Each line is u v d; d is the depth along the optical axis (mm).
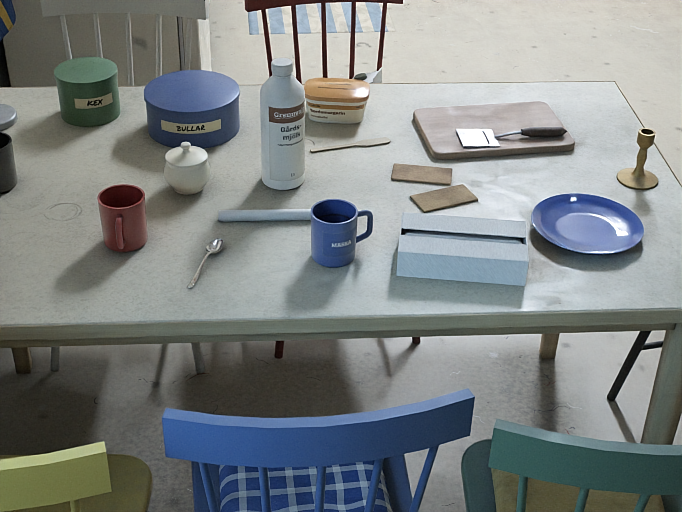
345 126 2246
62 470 1299
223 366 2748
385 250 1870
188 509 2352
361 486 1772
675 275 1826
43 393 2650
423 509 2366
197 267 1816
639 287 1795
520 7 4816
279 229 1918
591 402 2666
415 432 1393
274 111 1934
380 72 2641
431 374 2740
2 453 2479
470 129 2205
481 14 4738
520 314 1730
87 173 2065
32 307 1715
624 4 4873
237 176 2068
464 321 1730
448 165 2120
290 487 1769
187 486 2407
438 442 1421
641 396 2688
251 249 1864
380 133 2224
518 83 2436
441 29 4590
